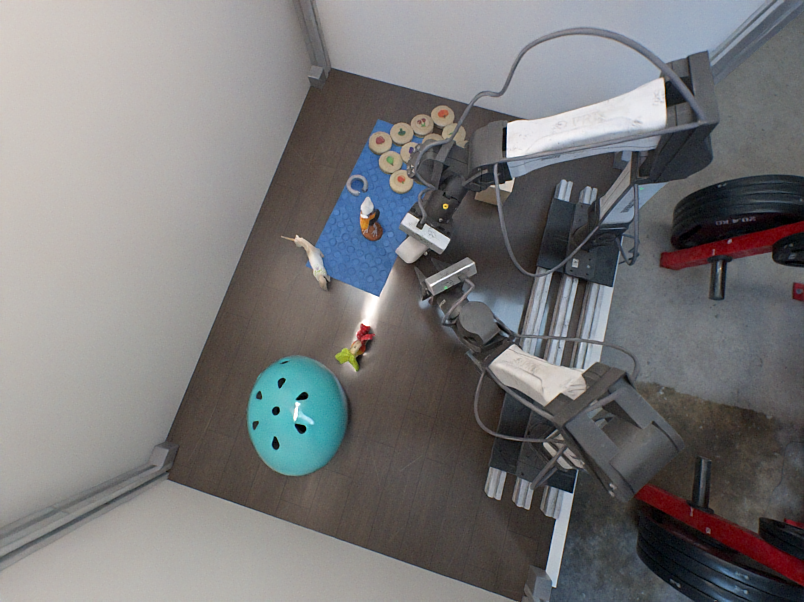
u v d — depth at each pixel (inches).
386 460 28.41
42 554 17.96
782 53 72.24
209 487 28.05
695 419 58.47
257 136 28.74
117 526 21.47
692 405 58.90
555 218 30.86
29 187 14.13
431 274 31.39
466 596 25.17
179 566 19.90
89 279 17.89
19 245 14.39
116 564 18.73
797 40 72.84
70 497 20.71
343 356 27.31
